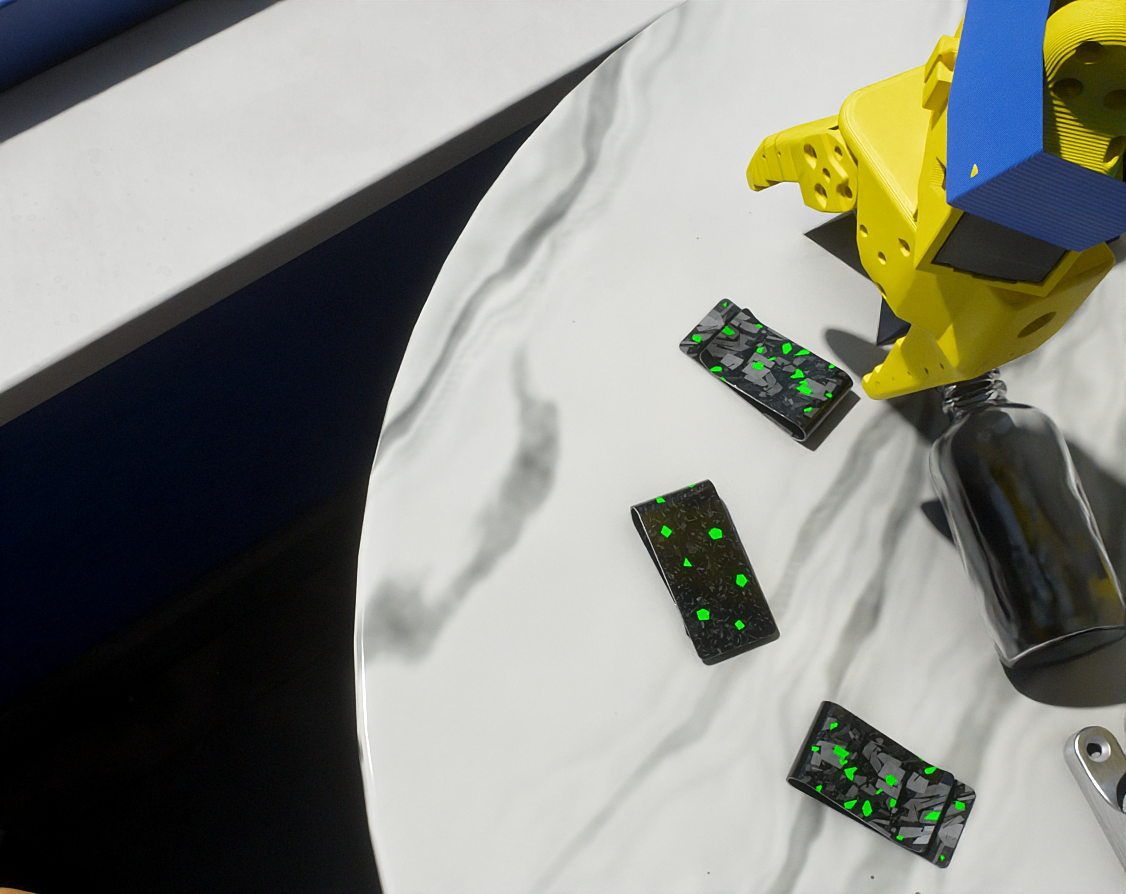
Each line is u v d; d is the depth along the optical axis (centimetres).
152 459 92.4
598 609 46.7
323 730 119.0
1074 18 28.8
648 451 49.0
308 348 94.0
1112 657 47.6
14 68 74.3
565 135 53.6
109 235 72.0
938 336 37.8
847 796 44.4
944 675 46.9
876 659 46.9
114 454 88.8
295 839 115.5
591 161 53.3
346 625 122.5
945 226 32.9
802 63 55.9
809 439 49.7
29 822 114.1
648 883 43.5
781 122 54.7
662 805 44.4
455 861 43.2
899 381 41.9
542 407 49.2
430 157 76.2
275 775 117.2
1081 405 51.2
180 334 82.8
